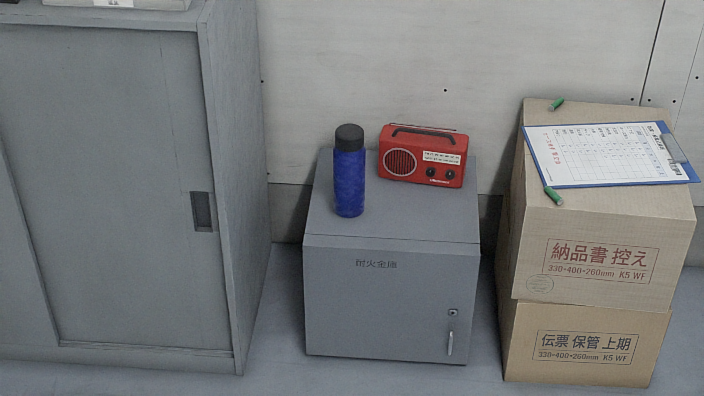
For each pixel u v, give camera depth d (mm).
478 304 2304
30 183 1817
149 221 1857
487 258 2439
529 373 2088
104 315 2046
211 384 2095
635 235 1806
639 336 1991
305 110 2197
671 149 1924
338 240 1949
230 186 1829
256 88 2075
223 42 1685
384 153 2071
